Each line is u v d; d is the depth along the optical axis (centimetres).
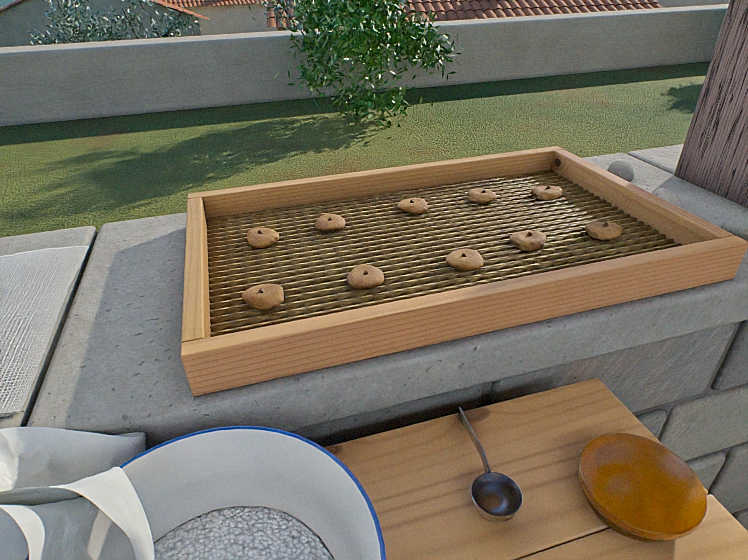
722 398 69.3
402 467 41.4
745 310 54.9
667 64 577.6
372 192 71.0
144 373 43.1
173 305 51.6
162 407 39.7
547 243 57.6
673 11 546.5
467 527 36.9
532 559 34.9
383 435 44.3
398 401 46.3
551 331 47.5
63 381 42.5
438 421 45.5
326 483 33.1
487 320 45.6
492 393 54.5
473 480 37.8
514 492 37.5
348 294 49.8
